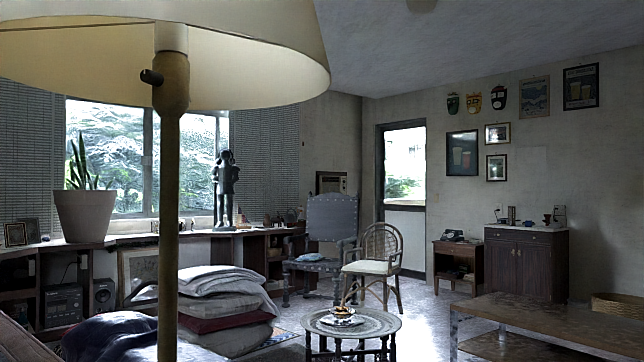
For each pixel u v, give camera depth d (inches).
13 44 19.71
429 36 143.71
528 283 163.37
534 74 178.18
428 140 217.60
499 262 172.12
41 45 21.34
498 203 188.79
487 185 193.28
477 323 154.82
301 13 16.84
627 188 153.13
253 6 14.68
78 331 75.76
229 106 27.38
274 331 144.92
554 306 113.31
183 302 125.79
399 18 128.54
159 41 19.47
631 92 152.57
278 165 208.20
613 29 136.84
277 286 196.14
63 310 138.77
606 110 158.35
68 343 75.23
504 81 187.88
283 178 209.99
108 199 143.11
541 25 133.69
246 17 14.34
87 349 73.51
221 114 195.74
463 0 116.07
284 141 210.59
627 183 153.15
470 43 150.53
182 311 127.95
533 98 178.08
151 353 69.40
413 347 131.30
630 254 152.22
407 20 130.05
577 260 165.10
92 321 76.96
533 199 177.89
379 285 214.61
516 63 174.45
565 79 168.58
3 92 139.36
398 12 124.15
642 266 149.54
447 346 132.23
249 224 197.45
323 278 230.72
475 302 117.01
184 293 122.04
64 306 138.96
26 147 143.23
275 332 143.92
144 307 161.19
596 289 160.12
